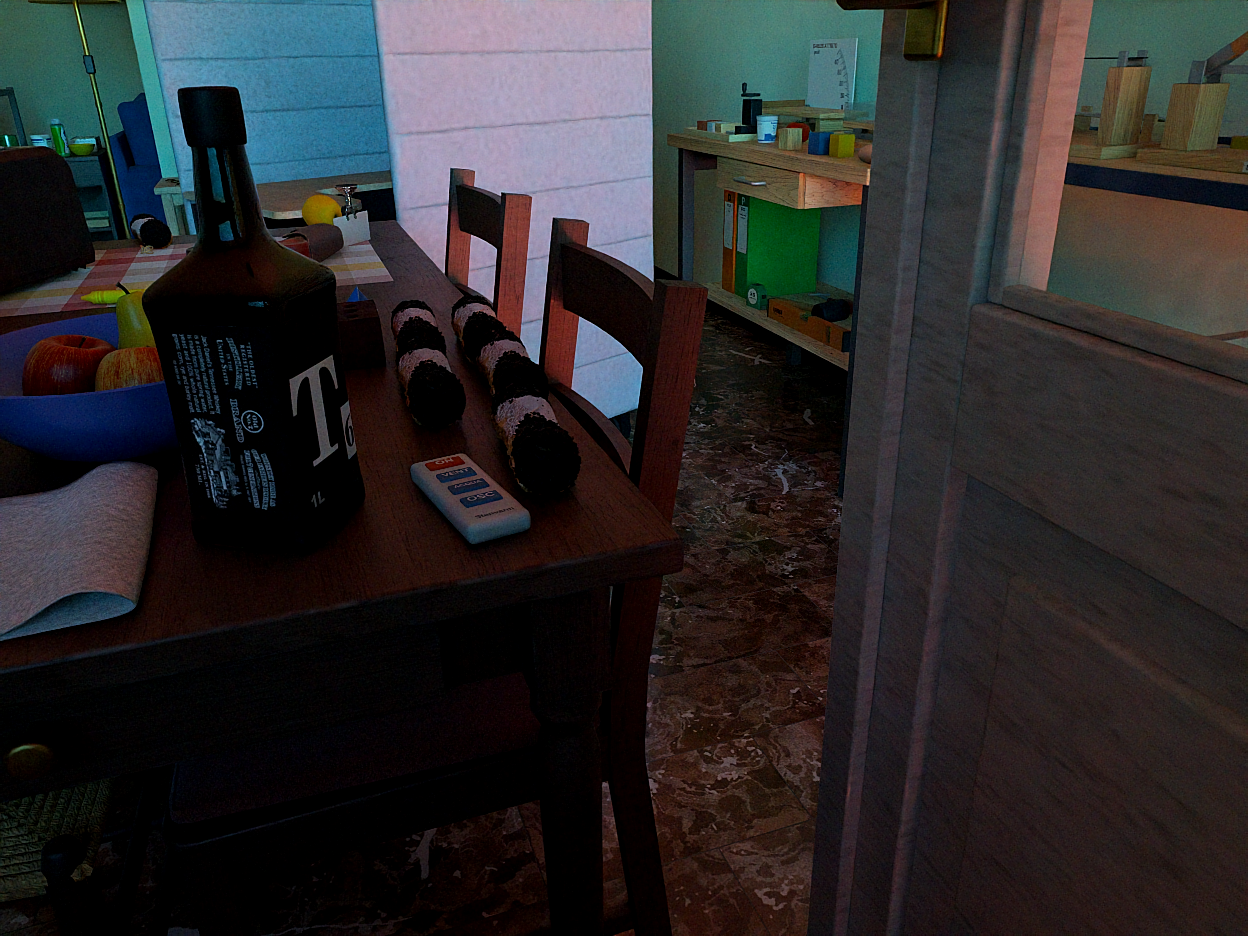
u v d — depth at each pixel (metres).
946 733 0.643
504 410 0.718
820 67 2.916
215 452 0.568
